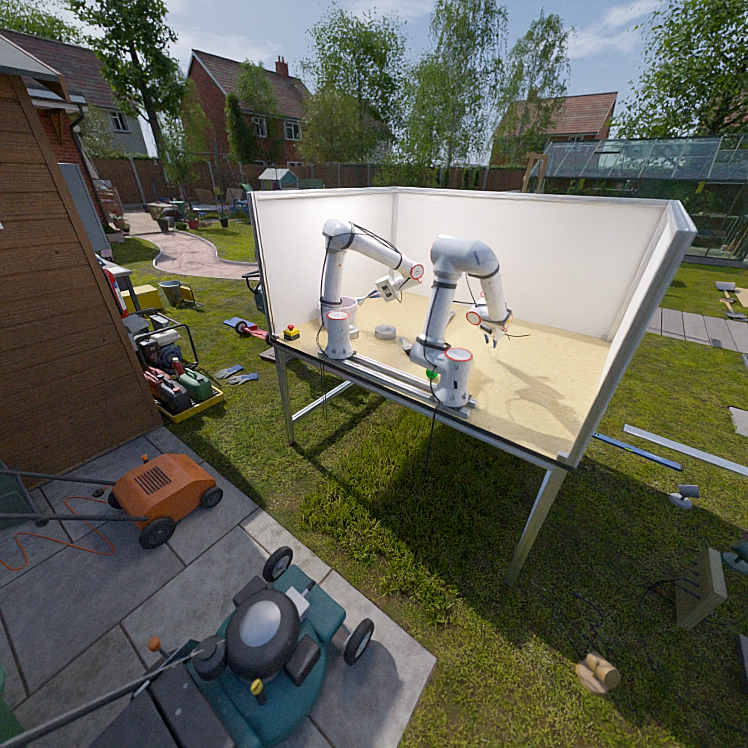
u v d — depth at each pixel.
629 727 1.240
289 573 1.517
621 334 1.539
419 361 1.419
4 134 1.544
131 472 1.888
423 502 2.012
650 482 2.223
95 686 1.310
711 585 1.403
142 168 14.810
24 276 1.740
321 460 2.317
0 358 1.771
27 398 1.910
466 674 1.352
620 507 2.054
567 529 1.917
